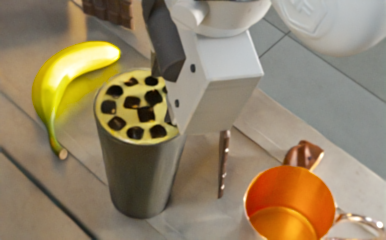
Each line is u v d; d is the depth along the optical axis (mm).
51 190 733
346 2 319
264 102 803
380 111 1832
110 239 704
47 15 869
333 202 644
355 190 742
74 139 769
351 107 1837
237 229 713
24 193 669
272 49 1940
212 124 499
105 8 843
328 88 1870
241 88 462
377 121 1814
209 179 745
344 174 752
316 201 685
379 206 732
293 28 349
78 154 755
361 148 1767
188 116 481
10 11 871
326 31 333
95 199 729
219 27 441
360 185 745
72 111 790
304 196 696
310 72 1899
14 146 762
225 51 455
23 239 643
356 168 757
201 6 419
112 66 827
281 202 722
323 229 687
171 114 524
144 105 615
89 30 857
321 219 690
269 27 1985
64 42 845
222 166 676
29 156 756
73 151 757
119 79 631
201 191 737
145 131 598
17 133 771
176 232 707
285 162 734
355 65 1916
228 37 461
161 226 710
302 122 788
